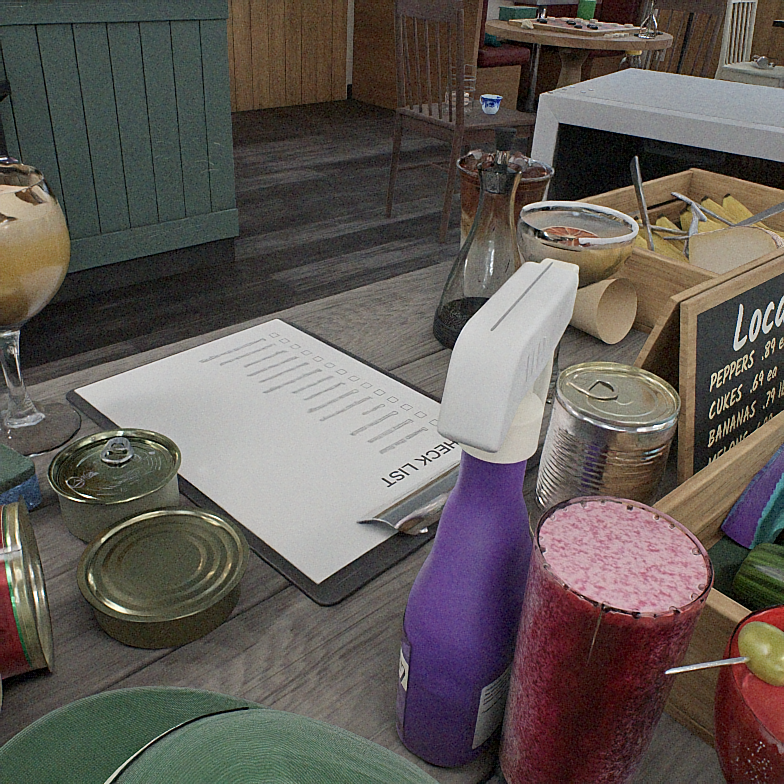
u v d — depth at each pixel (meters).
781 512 0.493
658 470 0.462
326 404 0.636
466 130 2.963
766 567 0.437
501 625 0.330
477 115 3.131
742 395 0.568
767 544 0.452
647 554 0.292
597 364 0.496
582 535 0.300
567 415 0.454
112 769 0.334
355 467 0.564
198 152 2.591
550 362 0.336
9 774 0.332
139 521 0.467
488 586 0.324
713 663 0.235
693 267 0.736
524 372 0.277
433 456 0.580
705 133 1.189
